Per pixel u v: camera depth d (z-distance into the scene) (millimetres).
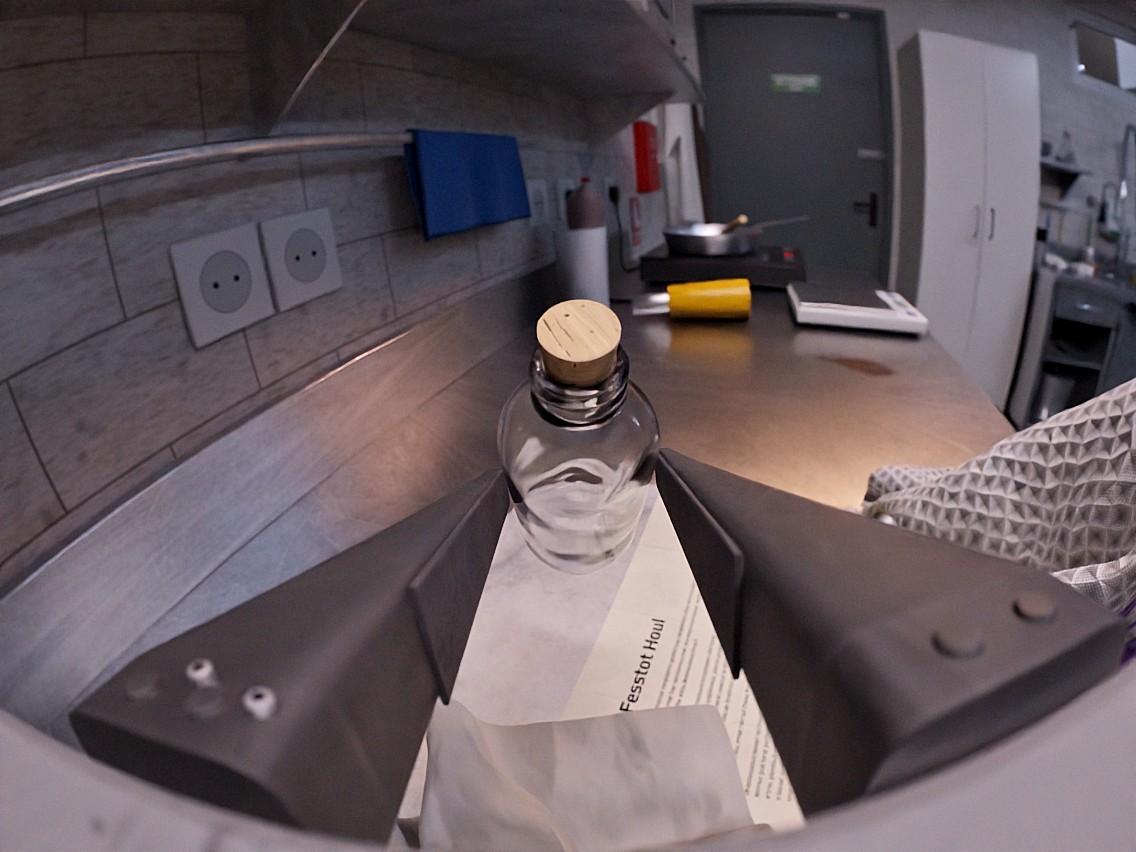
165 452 300
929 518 164
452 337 614
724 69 2088
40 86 144
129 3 167
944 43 1260
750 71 2042
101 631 224
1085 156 1373
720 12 1915
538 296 835
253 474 358
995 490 135
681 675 206
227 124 297
